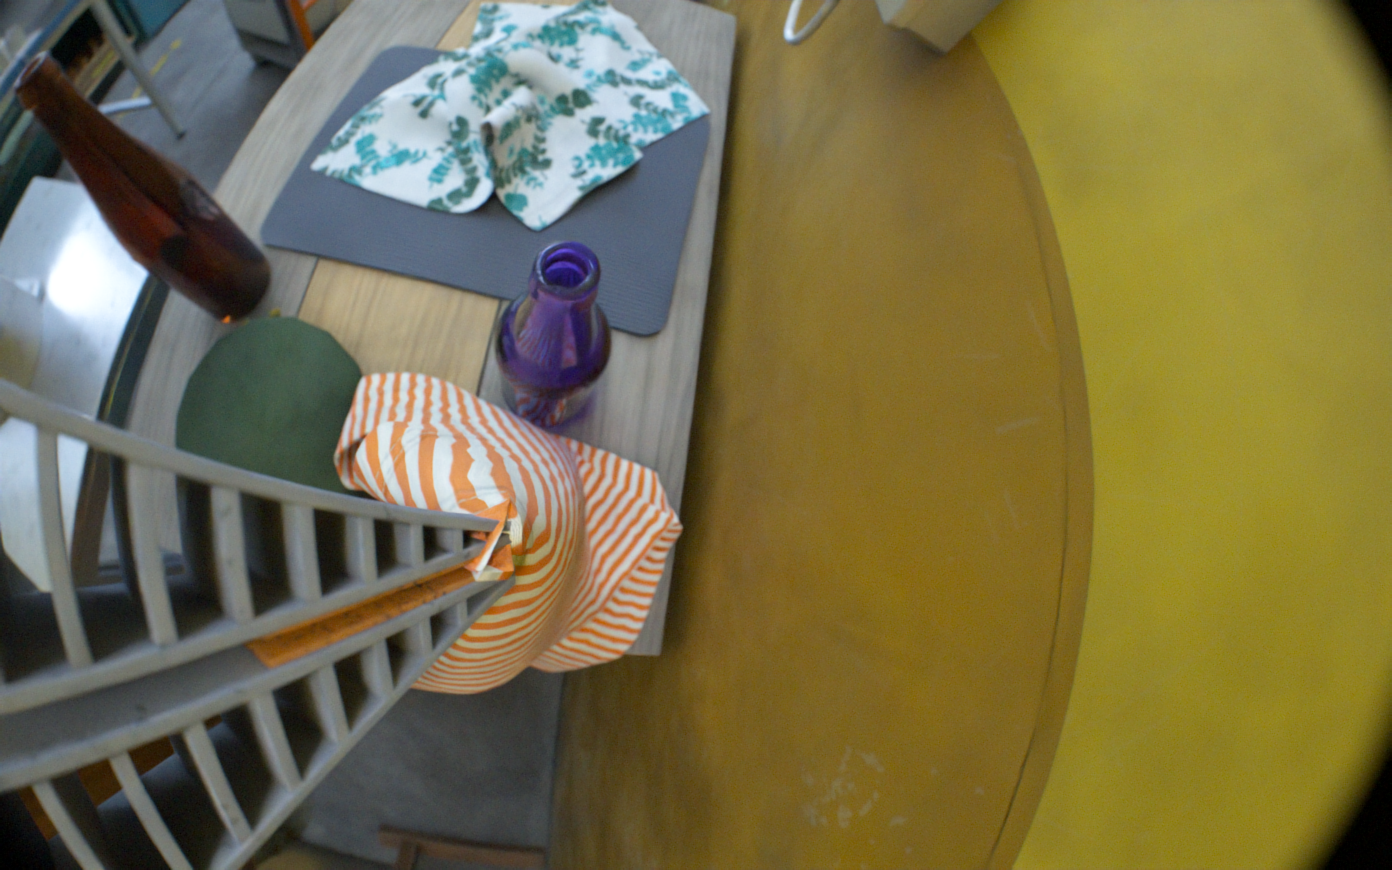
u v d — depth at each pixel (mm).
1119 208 84
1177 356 69
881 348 192
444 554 65
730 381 363
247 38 884
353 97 344
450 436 135
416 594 61
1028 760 81
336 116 336
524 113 339
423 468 110
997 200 131
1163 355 73
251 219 305
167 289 309
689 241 419
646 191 411
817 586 203
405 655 58
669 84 446
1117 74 74
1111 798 53
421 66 370
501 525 78
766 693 219
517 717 987
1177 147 61
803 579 216
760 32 444
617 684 523
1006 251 128
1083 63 86
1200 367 63
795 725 188
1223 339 56
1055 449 104
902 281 183
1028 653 95
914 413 166
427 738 909
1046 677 87
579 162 387
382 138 344
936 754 111
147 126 838
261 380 246
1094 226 93
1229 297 54
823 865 132
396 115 340
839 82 252
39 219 198
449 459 111
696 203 429
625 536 338
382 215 339
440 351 342
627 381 380
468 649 128
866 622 165
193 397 225
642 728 398
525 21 417
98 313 243
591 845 494
